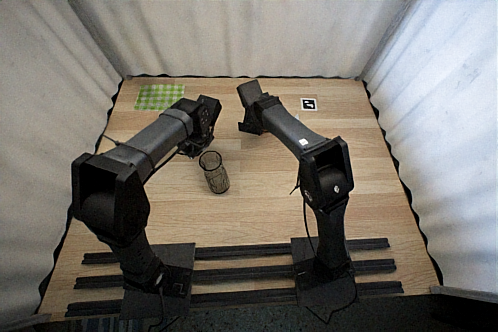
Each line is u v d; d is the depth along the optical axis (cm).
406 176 79.0
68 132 68.8
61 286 59.8
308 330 124.6
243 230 69.7
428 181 71.6
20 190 55.2
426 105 70.1
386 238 68.1
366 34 87.1
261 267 62.2
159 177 76.8
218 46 89.4
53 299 58.3
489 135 52.1
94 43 81.4
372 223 73.2
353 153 86.4
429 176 70.5
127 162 30.0
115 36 83.4
